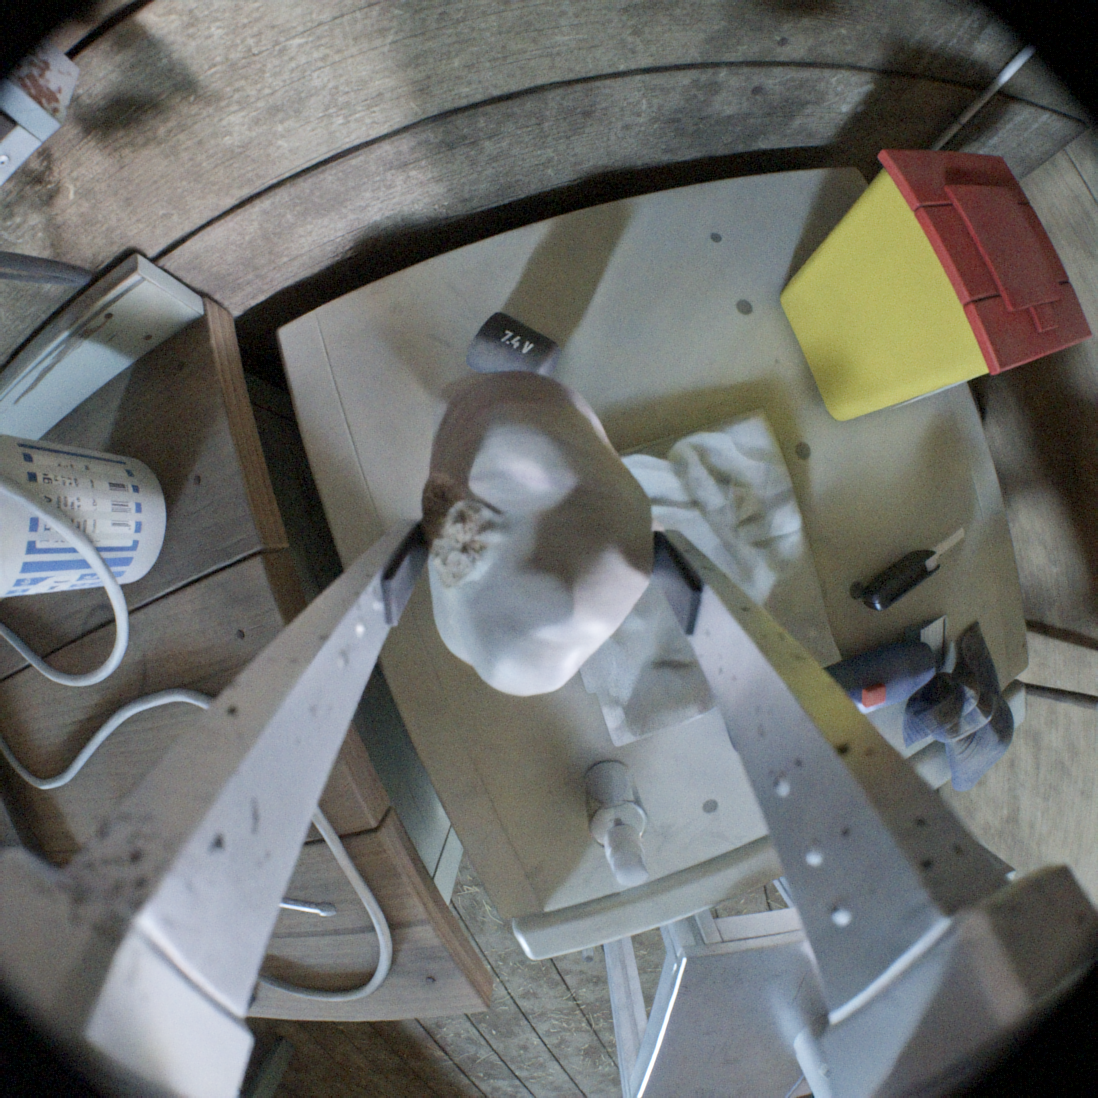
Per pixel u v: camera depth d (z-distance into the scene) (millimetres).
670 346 344
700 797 346
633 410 345
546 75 230
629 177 366
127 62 108
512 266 347
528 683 97
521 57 210
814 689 53
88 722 308
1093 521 521
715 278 343
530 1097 1212
